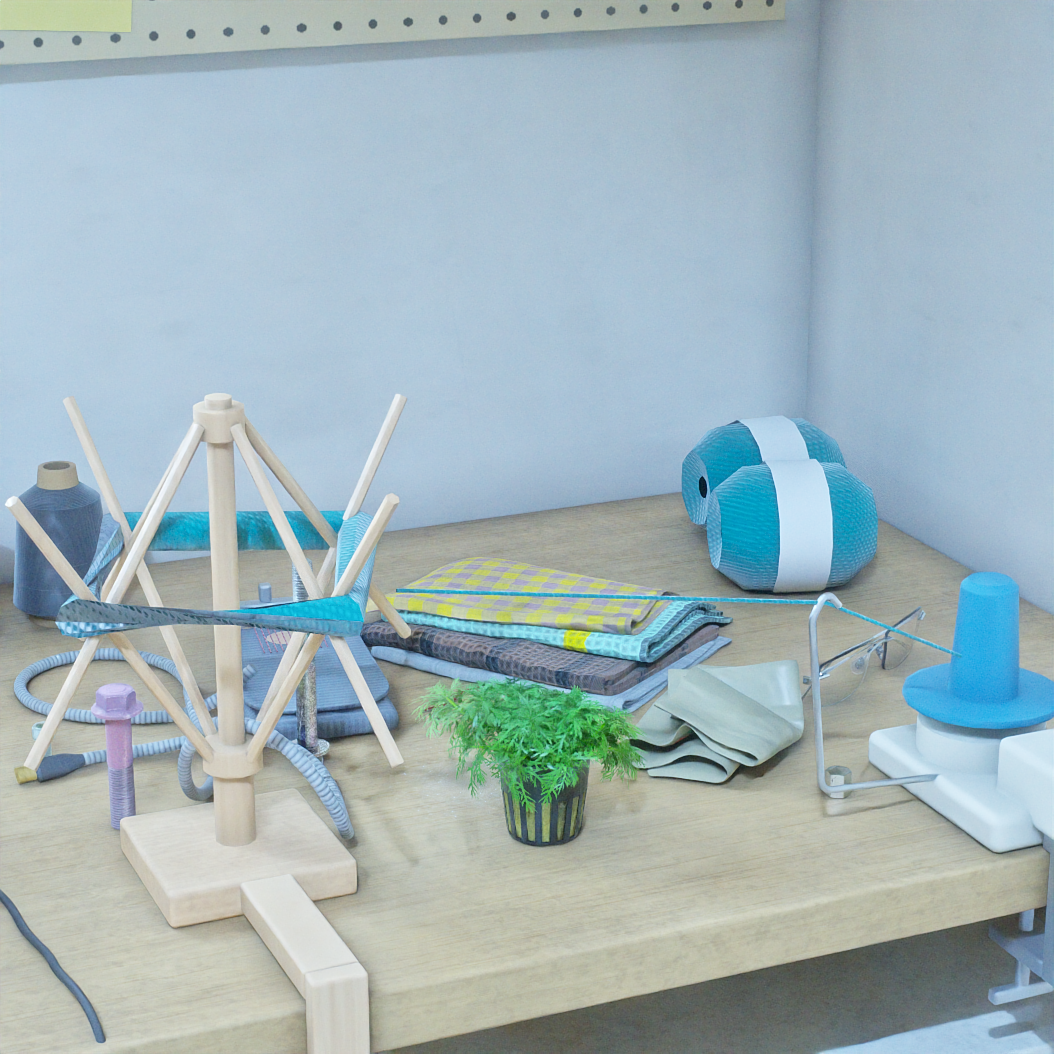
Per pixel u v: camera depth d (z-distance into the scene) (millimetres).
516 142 1819
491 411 1875
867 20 1826
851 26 1848
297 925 1232
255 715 1496
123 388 1755
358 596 1220
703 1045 1463
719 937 1282
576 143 1838
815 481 1709
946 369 1788
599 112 1839
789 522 1695
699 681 1474
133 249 1729
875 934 1323
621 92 1841
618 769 1363
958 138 1737
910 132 1792
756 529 1696
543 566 1791
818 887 1315
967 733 1397
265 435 1808
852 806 1409
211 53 1710
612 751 1347
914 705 1404
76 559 1655
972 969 1549
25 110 1671
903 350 1838
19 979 1222
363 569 1258
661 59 1846
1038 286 1671
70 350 1732
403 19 1734
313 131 1756
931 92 1761
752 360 1952
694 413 1945
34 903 1298
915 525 1854
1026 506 1717
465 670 1584
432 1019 1227
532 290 1859
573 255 1864
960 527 1798
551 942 1257
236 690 1293
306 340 1799
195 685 1320
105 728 1366
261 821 1344
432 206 1808
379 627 1623
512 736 1322
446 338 1843
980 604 1388
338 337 1808
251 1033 1188
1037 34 1636
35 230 1698
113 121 1697
